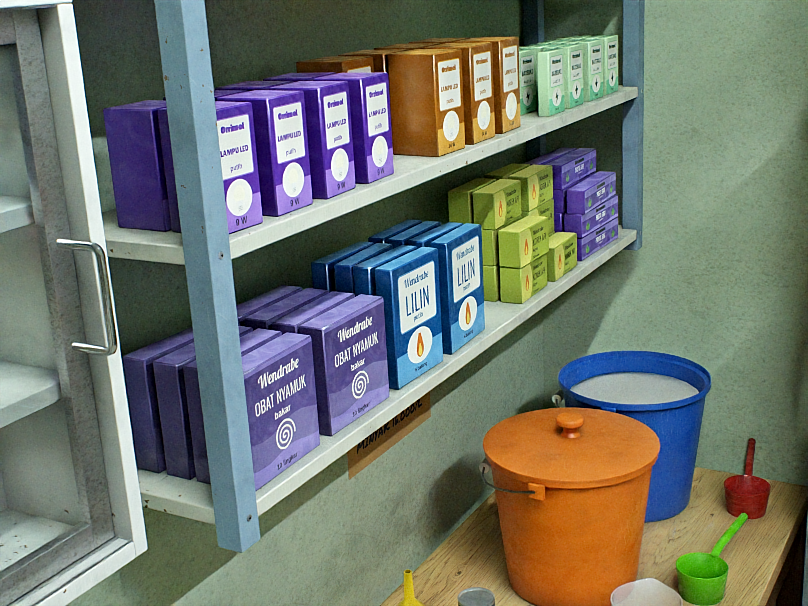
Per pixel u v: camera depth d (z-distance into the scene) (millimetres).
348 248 1390
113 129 1033
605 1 2013
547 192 1778
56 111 885
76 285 926
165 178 1029
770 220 1979
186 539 1330
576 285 2203
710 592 1685
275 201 1070
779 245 1983
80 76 879
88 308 932
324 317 1203
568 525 1630
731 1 1906
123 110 1020
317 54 1468
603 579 1675
